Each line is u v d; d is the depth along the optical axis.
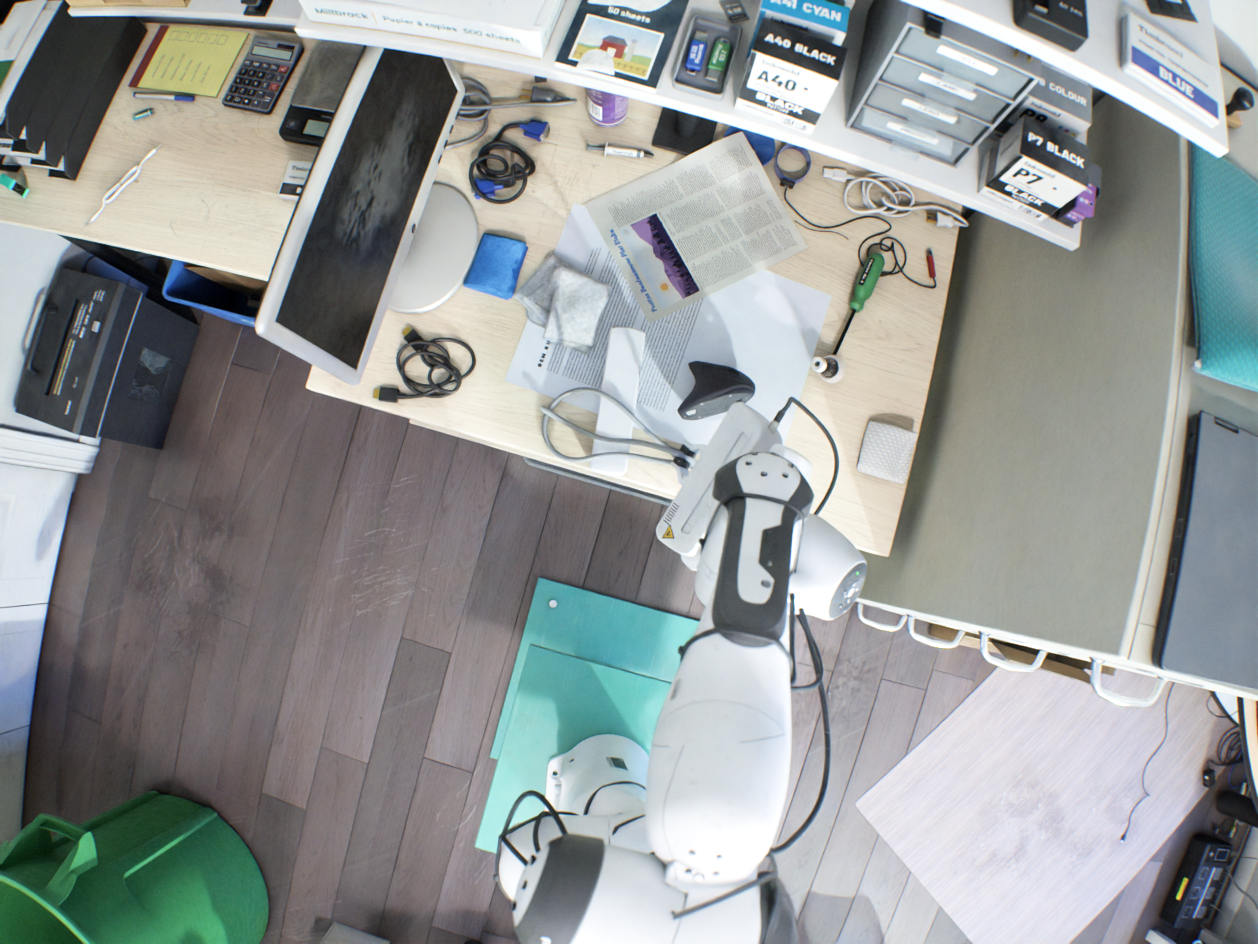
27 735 1.861
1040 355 0.891
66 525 1.916
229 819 1.873
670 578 1.911
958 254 1.270
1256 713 1.170
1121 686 1.890
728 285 1.198
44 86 1.025
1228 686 0.590
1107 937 1.846
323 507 1.919
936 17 0.569
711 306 1.197
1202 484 0.577
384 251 1.054
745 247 1.202
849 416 1.188
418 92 0.986
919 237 1.205
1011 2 0.502
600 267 1.200
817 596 0.812
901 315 1.197
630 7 0.778
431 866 1.868
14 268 1.410
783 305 1.197
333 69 1.187
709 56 0.783
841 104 0.785
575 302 1.164
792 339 1.194
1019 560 0.827
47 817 1.294
